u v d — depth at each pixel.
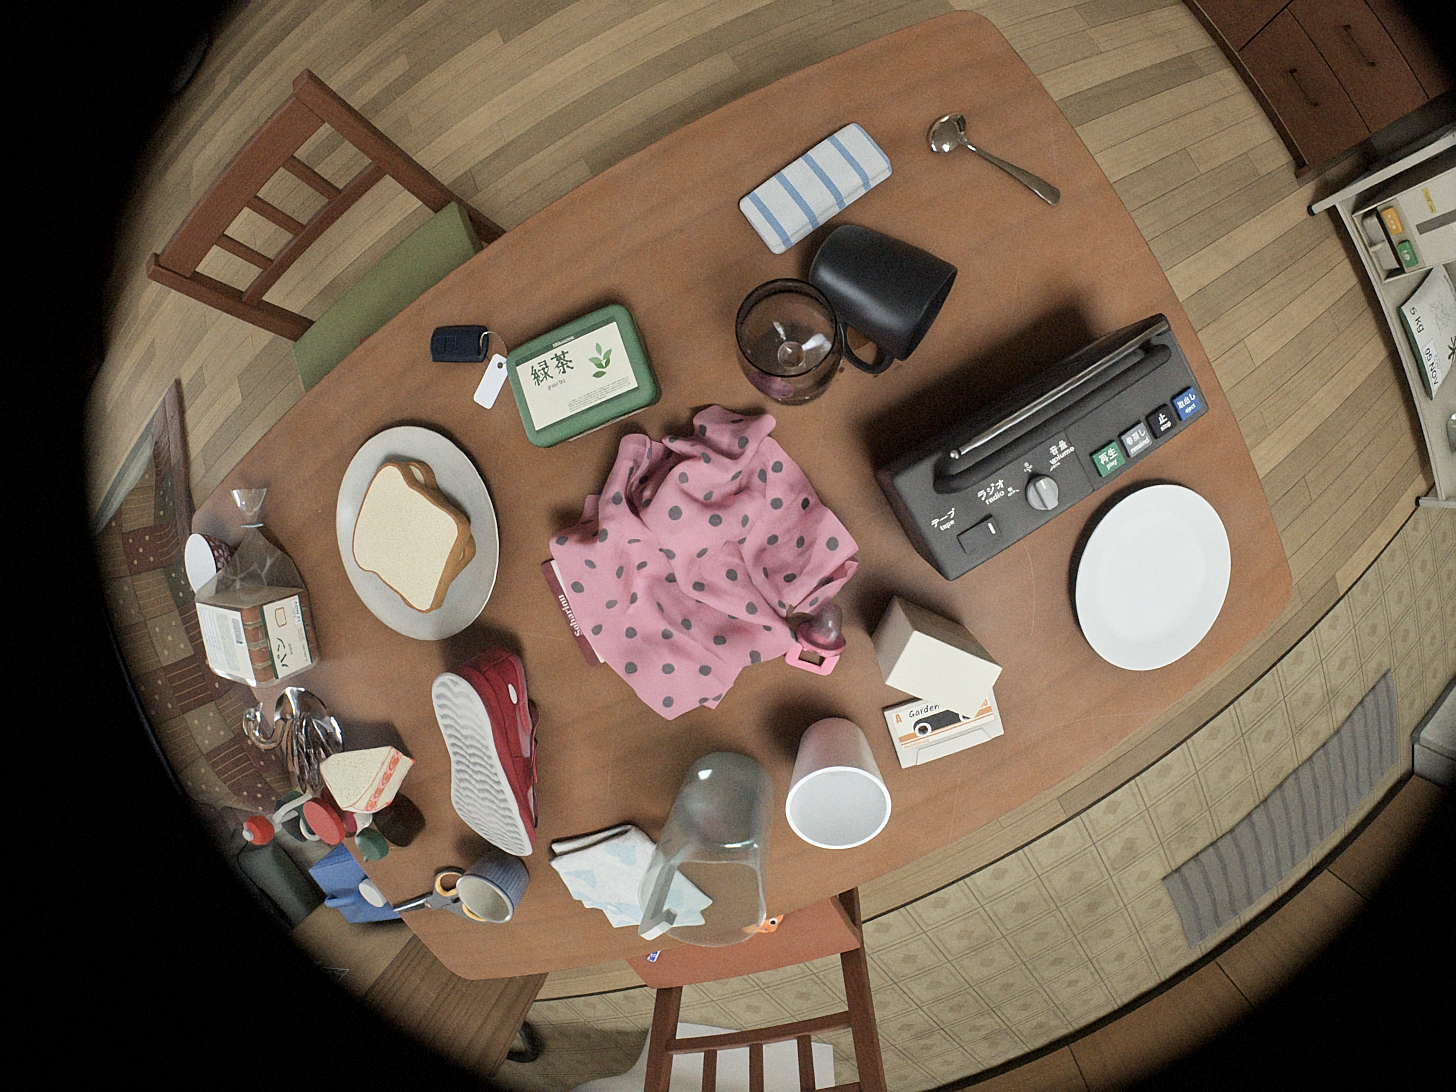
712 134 0.600
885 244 0.522
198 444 1.281
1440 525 1.290
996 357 0.594
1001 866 1.259
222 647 0.455
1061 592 0.587
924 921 1.252
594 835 0.568
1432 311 1.105
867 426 0.591
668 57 1.318
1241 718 1.272
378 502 0.539
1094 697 0.583
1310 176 1.321
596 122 1.312
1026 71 0.605
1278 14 1.021
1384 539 1.288
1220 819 1.261
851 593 0.586
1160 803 1.264
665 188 0.598
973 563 0.451
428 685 0.580
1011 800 0.579
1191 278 1.307
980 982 1.243
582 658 0.583
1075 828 1.262
